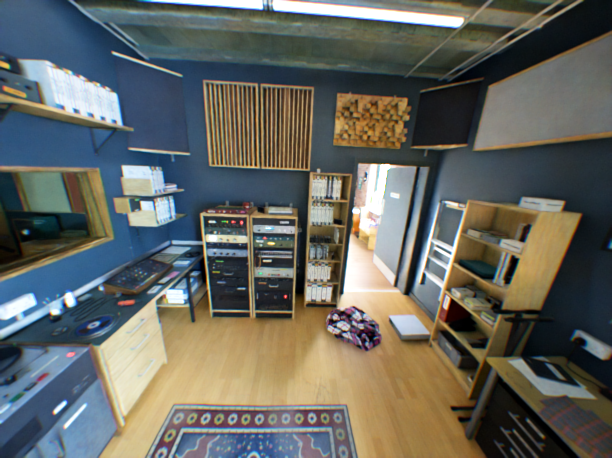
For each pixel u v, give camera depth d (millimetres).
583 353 1227
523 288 1391
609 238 1128
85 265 1663
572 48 1323
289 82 2311
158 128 2201
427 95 2345
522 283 1379
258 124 2353
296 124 2397
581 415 960
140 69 1989
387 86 2360
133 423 1420
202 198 2641
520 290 1394
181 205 2656
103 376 1258
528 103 1507
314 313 2661
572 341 1234
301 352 2071
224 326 2364
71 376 1041
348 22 1613
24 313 1281
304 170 2501
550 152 1435
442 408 1612
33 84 1096
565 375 1158
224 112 2332
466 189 2162
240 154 2409
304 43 1948
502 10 1361
